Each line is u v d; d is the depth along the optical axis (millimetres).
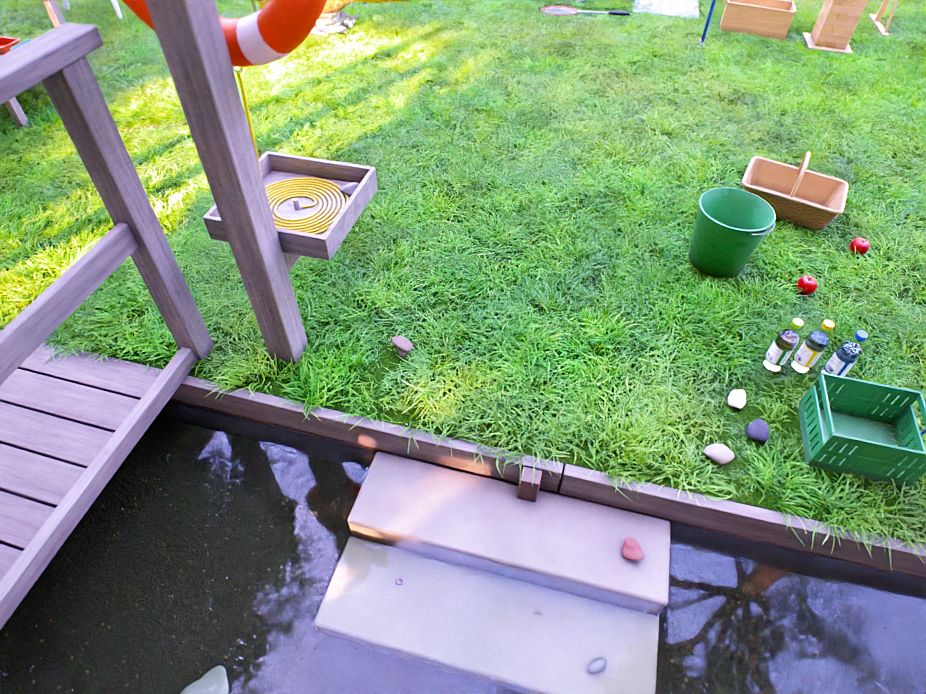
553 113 3228
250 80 3444
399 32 3959
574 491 1768
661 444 1752
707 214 2164
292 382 1906
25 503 1618
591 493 1752
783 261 2331
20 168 2796
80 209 2529
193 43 1192
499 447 1771
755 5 4175
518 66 3614
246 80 3445
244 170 1448
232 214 1526
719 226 2141
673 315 2142
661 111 3228
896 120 3199
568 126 3090
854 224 2570
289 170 1985
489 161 2835
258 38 1285
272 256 1668
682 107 3252
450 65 3623
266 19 1258
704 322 2106
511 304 2186
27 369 1953
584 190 2711
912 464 1620
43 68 1190
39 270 2253
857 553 1624
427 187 2670
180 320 1828
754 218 2293
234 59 1342
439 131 3037
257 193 1526
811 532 1606
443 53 3785
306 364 1957
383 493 1790
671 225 2537
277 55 1323
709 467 1728
